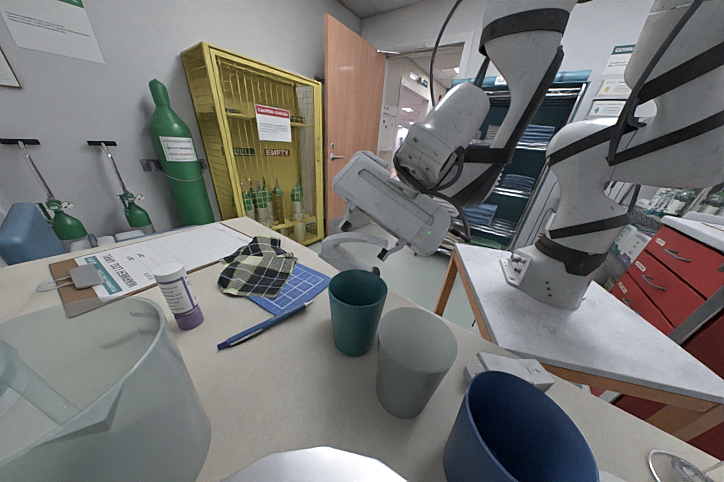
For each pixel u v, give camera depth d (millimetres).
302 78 1743
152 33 1274
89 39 1108
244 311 328
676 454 206
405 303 377
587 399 249
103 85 1200
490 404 184
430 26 2048
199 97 1547
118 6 1143
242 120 1822
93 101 1192
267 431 197
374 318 245
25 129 1054
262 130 1620
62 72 1081
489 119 1957
